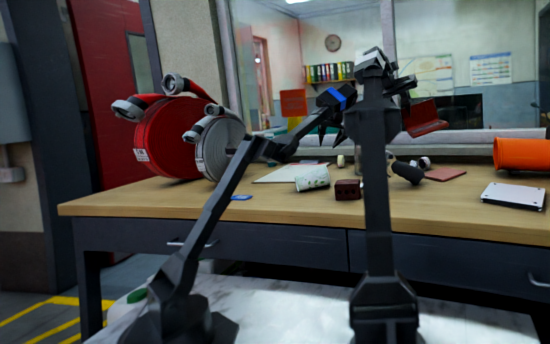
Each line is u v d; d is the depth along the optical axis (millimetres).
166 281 577
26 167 2142
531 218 712
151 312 562
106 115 2404
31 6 2096
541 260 671
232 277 807
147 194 1157
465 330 581
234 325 629
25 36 2059
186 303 600
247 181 1214
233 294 738
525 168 1009
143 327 555
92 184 2570
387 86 811
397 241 769
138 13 2681
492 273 705
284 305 682
